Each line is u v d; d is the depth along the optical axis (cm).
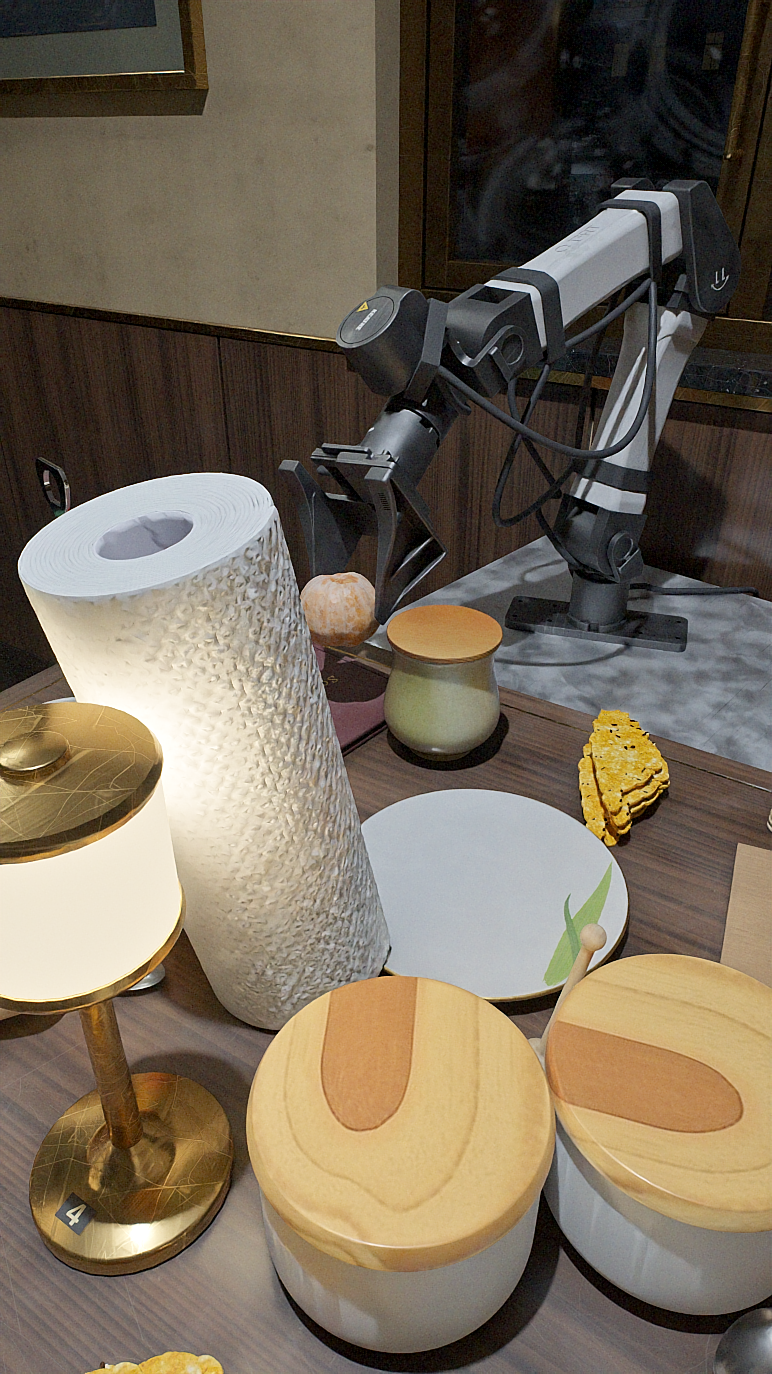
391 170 122.3
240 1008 49.1
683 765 71.2
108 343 158.6
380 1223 31.9
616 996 40.4
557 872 59.4
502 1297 36.0
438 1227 31.8
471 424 126.5
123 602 33.2
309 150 123.5
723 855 62.3
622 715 72.8
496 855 60.9
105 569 35.1
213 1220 41.1
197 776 38.3
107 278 154.0
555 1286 38.8
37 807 28.5
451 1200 32.6
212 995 51.9
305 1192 32.8
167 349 151.6
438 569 140.6
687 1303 35.9
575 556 95.5
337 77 116.9
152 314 151.6
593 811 64.5
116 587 33.4
